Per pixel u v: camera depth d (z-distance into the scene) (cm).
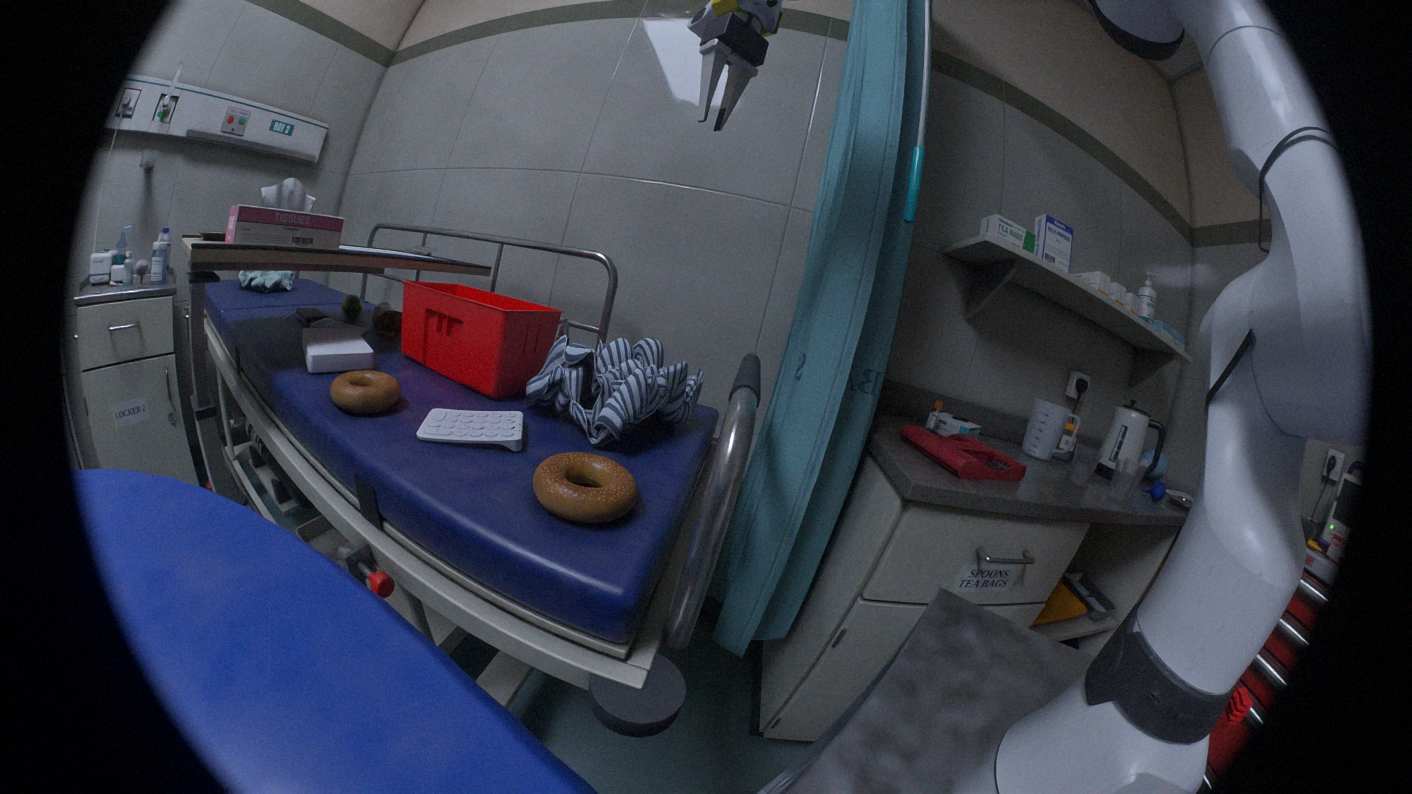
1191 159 54.3
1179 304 70.7
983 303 79.0
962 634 25.2
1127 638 8.1
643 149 91.2
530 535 26.0
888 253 56.2
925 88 46.9
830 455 59.3
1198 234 60.2
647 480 41.0
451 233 84.9
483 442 35.9
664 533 32.6
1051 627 52.4
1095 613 50.3
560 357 49.0
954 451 52.0
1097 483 57.3
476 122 95.4
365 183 104.6
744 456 26.1
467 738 5.5
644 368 54.2
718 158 89.4
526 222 97.7
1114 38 11.3
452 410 40.7
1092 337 80.9
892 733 15.1
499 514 27.0
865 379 59.2
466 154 97.3
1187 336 70.7
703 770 50.7
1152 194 67.4
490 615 23.6
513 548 24.1
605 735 55.5
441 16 91.2
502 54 91.1
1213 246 52.0
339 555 21.3
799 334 62.6
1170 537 40.8
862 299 50.7
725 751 57.1
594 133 92.0
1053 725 8.8
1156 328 62.8
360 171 104.4
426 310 50.7
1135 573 48.5
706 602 107.0
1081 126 71.0
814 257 64.2
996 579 45.8
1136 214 70.9
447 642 47.0
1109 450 65.4
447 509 24.9
